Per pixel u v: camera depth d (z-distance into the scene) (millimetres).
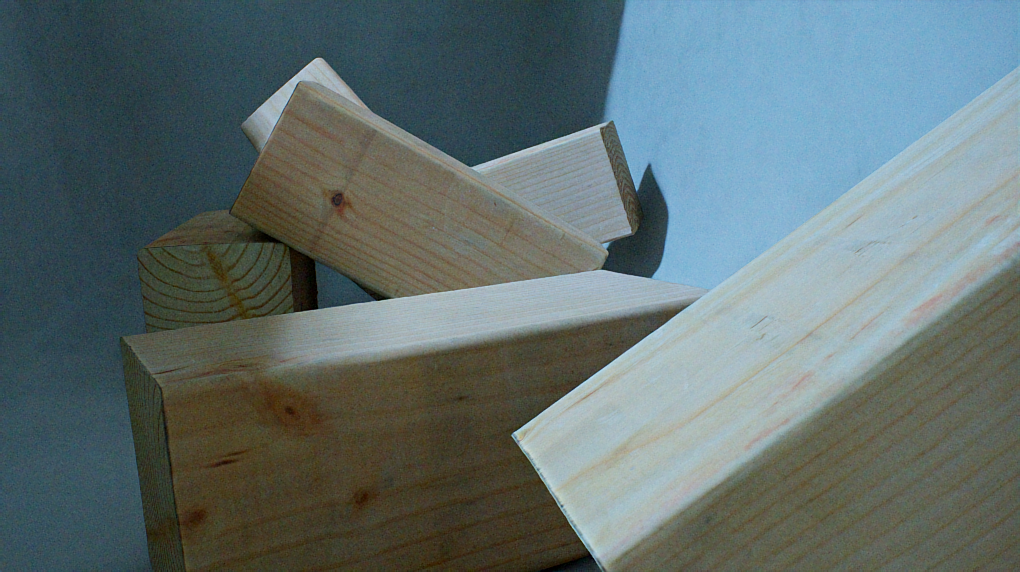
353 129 531
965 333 182
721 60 681
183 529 260
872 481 182
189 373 268
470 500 304
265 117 749
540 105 1168
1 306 620
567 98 1086
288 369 271
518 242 548
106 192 956
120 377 585
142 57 1130
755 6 627
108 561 344
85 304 759
